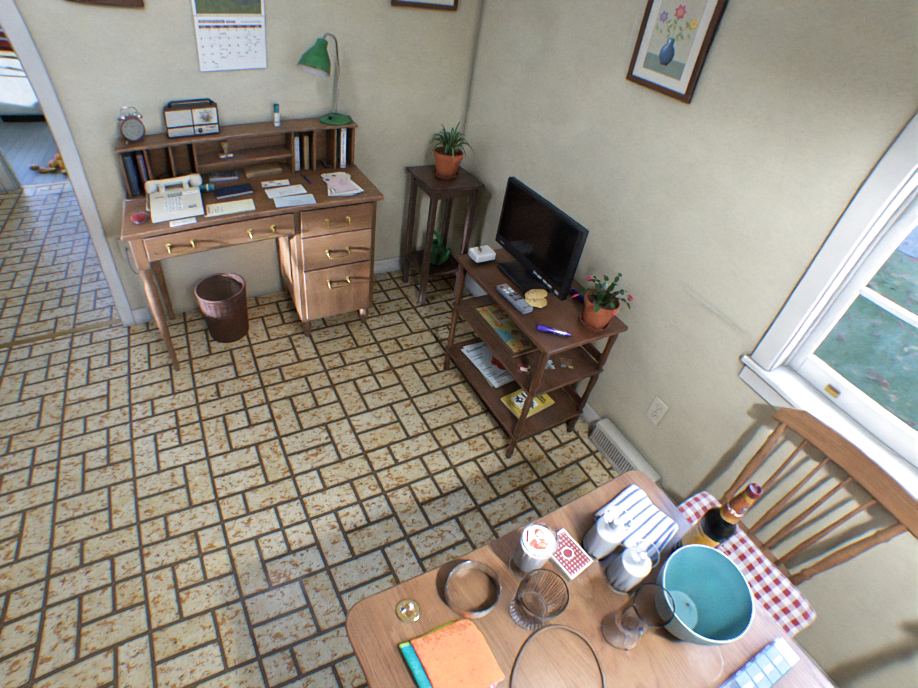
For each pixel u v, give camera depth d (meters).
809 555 1.294
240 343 2.256
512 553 0.883
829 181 1.048
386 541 1.616
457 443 1.992
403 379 2.232
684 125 1.377
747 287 1.334
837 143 1.010
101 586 1.305
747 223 1.283
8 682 1.102
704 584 0.821
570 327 1.646
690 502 1.301
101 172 1.732
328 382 2.150
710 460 1.592
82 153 1.650
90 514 1.473
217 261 2.290
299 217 1.885
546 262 1.691
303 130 1.936
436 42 2.102
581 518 0.959
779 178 1.160
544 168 2.026
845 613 1.224
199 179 1.729
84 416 1.775
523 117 2.054
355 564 1.533
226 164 1.997
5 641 1.162
